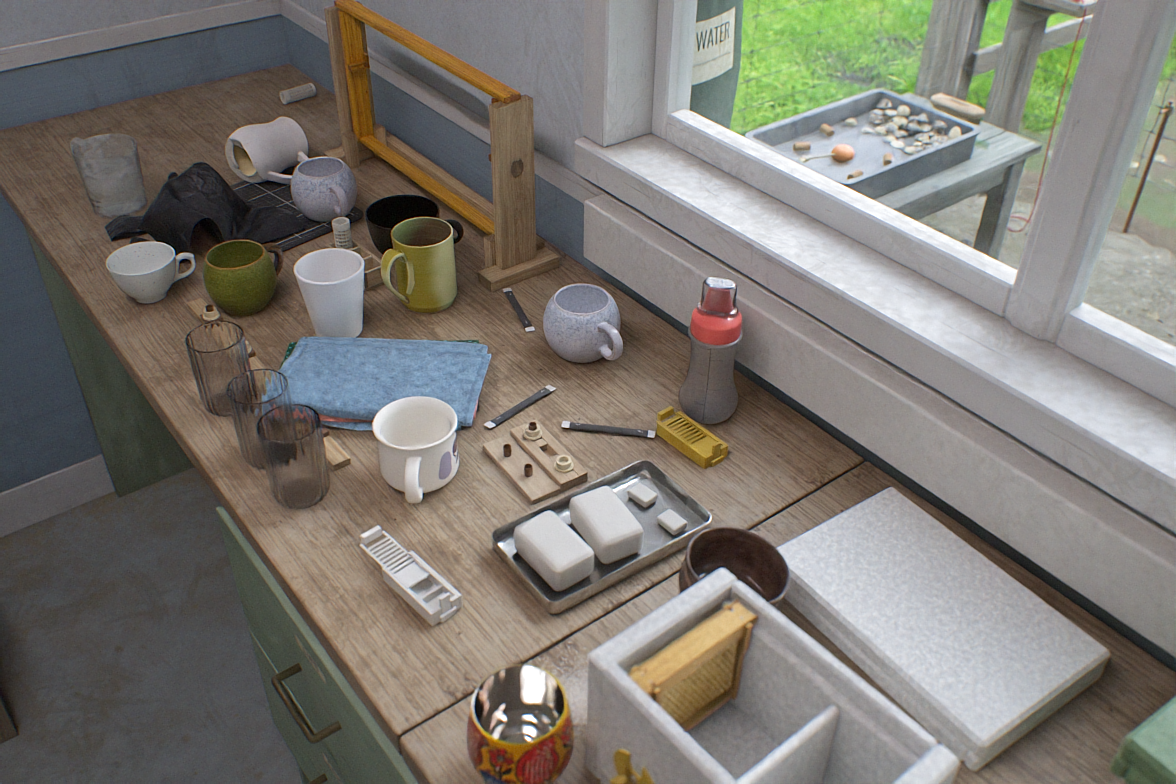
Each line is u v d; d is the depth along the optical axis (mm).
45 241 1626
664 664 834
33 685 2041
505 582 1090
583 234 1565
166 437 2449
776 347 1250
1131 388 1030
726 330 1210
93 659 2090
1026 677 955
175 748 1936
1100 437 971
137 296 1470
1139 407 1006
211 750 1933
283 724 1524
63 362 2243
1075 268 1032
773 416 1309
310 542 1132
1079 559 1010
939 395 1120
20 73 1923
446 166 1832
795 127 3004
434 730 951
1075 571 1019
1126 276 3276
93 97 2020
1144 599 968
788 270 1216
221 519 1322
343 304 1380
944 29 3896
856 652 1005
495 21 1546
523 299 1512
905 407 1119
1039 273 1061
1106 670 1011
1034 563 1106
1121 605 991
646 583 1091
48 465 2339
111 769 1901
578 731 952
